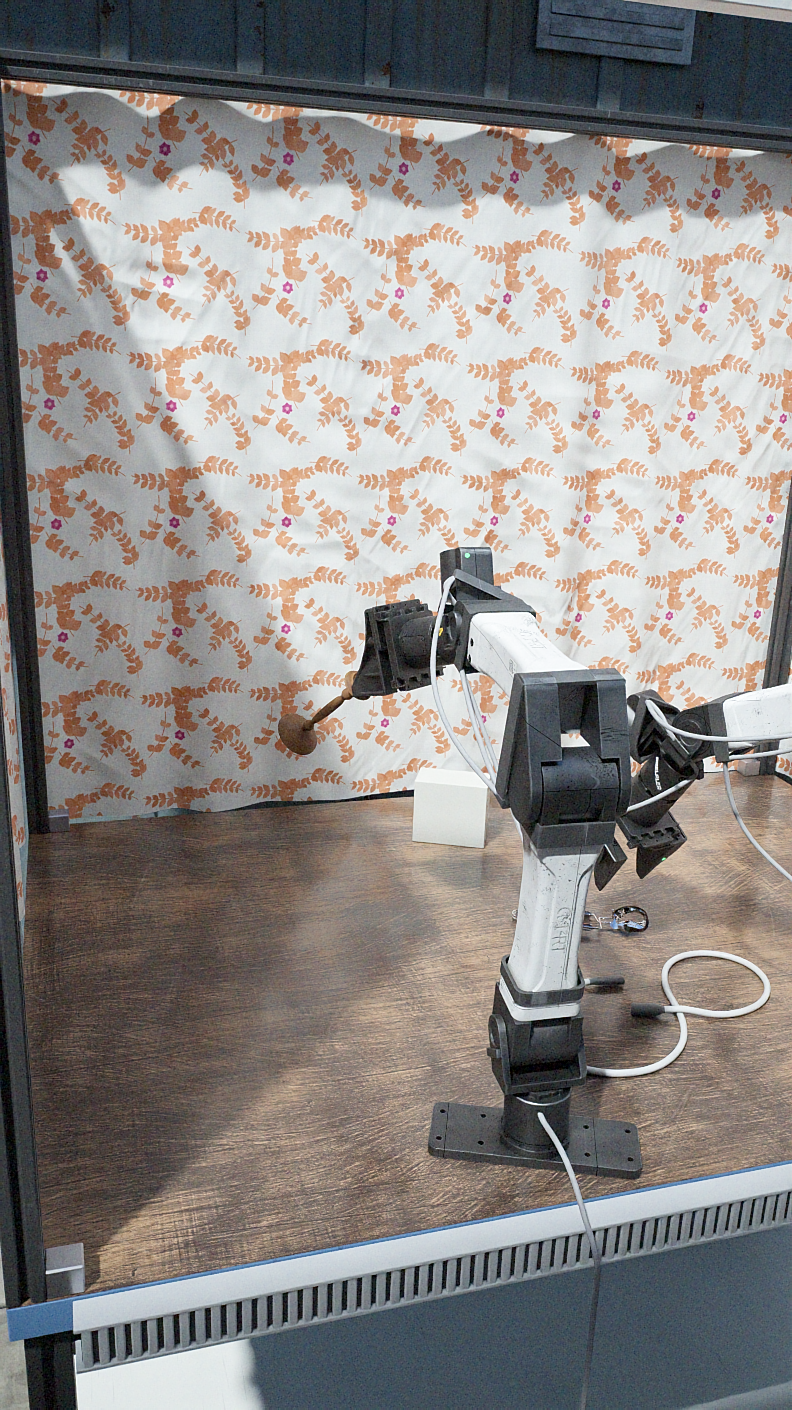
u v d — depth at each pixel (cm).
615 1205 102.5
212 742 179.0
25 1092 83.7
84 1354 88.7
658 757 131.8
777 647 199.7
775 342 185.9
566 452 181.1
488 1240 98.0
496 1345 154.7
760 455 191.3
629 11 185.0
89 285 155.1
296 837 174.3
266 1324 92.9
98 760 176.3
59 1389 93.9
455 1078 118.8
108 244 154.2
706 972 140.9
